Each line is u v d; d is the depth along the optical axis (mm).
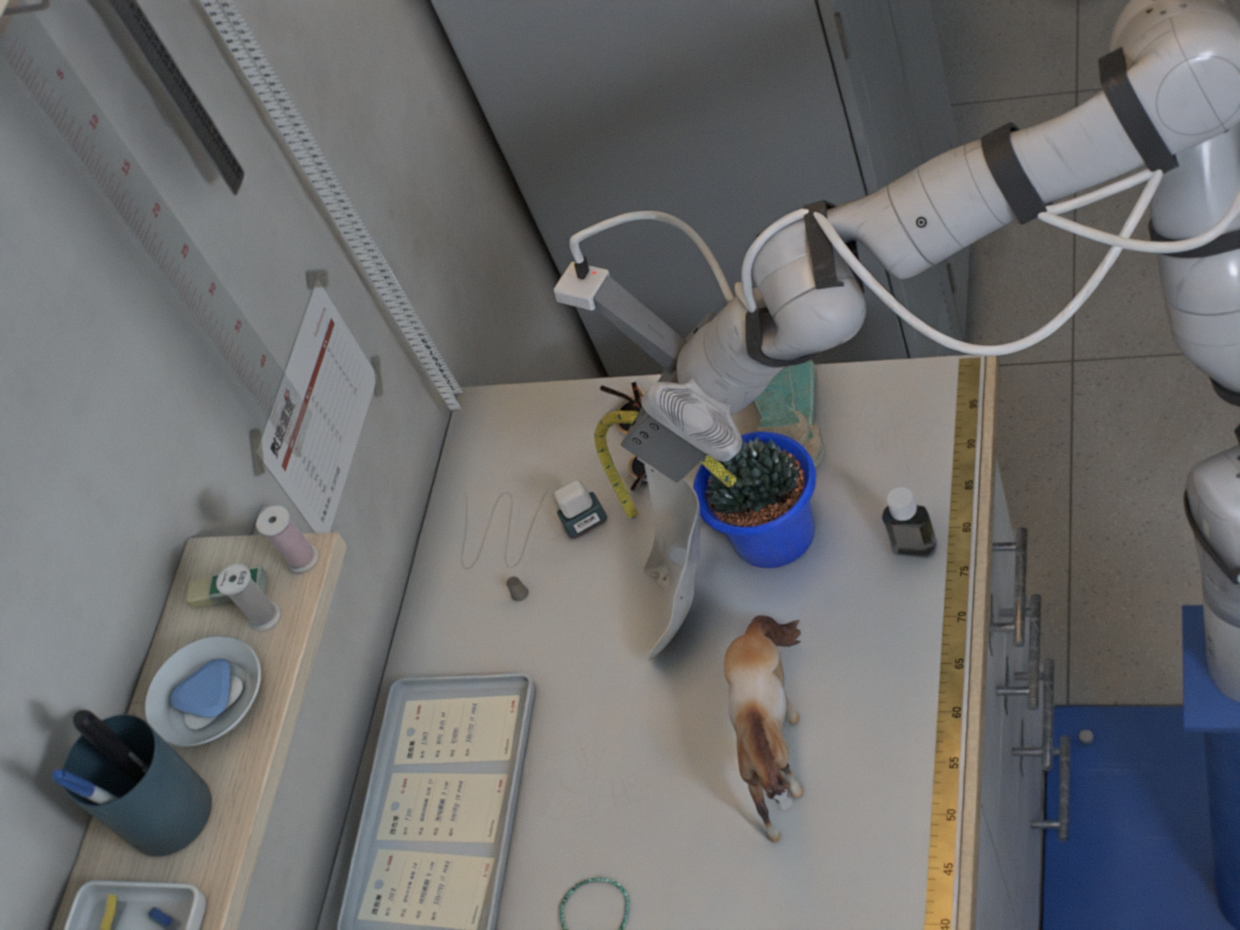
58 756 1305
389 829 1688
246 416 1577
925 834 1536
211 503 1517
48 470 1309
